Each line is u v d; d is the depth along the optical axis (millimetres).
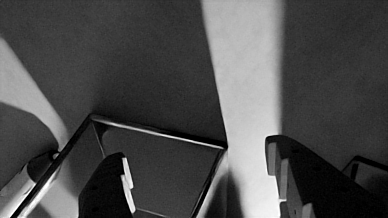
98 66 185
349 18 130
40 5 173
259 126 175
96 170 114
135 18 159
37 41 189
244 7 139
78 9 166
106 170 113
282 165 104
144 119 200
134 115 201
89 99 205
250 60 153
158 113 193
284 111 164
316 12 132
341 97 151
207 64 161
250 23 142
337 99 152
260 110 168
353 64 140
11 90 225
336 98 152
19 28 187
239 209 228
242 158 194
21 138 260
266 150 118
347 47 137
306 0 131
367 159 167
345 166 174
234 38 149
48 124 236
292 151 105
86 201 102
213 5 143
